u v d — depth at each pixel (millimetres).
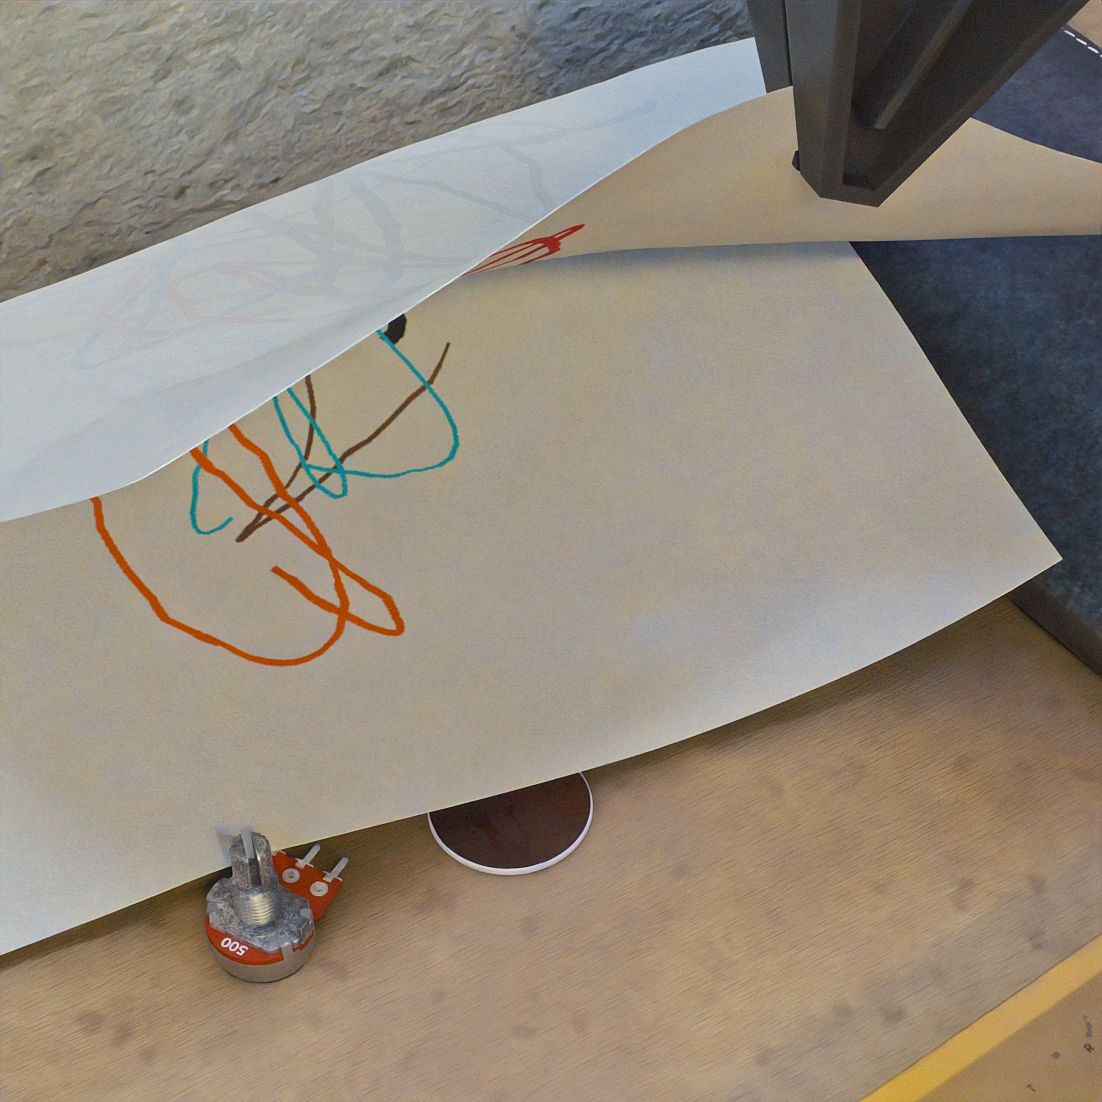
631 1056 468
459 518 541
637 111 552
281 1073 467
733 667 512
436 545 537
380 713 510
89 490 381
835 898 487
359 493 545
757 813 498
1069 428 536
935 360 548
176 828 492
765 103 413
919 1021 471
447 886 490
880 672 517
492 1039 471
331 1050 470
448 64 583
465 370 561
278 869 484
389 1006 475
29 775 504
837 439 538
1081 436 534
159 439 397
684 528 534
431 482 546
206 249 513
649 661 515
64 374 473
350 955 482
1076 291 558
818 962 479
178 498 544
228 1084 466
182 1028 473
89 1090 466
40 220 554
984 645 521
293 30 557
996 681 515
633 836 496
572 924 485
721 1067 467
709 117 407
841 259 561
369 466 549
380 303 447
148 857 488
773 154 425
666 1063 467
